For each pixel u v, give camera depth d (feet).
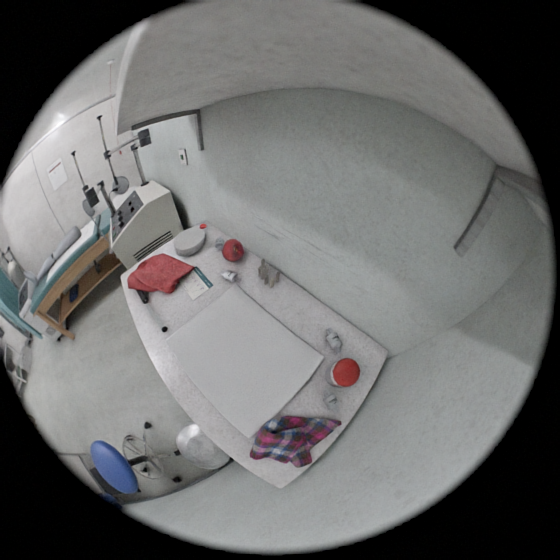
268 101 0.606
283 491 0.422
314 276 1.310
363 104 0.368
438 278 0.564
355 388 0.926
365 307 1.084
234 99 0.694
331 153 0.642
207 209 1.981
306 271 1.346
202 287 1.451
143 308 1.260
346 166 0.638
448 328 0.590
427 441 0.186
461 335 0.438
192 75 0.208
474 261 0.356
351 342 1.168
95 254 2.877
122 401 2.068
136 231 2.090
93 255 2.825
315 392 0.932
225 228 1.927
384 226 0.683
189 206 2.413
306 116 0.571
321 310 1.356
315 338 1.199
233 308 1.311
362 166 0.583
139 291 1.295
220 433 0.706
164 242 2.669
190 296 1.382
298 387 0.932
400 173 0.476
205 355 1.048
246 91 0.540
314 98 0.471
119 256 2.006
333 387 0.948
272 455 0.594
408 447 0.244
